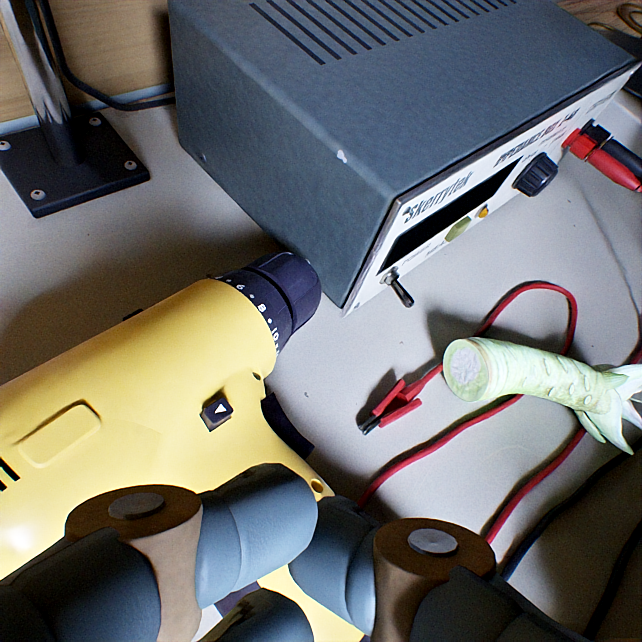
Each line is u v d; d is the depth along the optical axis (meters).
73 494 0.117
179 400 0.147
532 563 0.207
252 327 0.175
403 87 0.209
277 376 0.227
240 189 0.252
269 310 0.187
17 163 0.249
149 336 0.152
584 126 0.306
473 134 0.202
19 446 0.115
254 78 0.193
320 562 0.061
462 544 0.057
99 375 0.136
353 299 0.228
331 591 0.060
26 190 0.241
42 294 0.222
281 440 0.166
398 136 0.190
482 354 0.215
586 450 0.243
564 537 0.217
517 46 0.255
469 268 0.293
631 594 0.210
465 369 0.227
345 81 0.202
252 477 0.056
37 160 0.253
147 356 0.146
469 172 0.199
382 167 0.177
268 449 0.157
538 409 0.250
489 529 0.211
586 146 0.293
